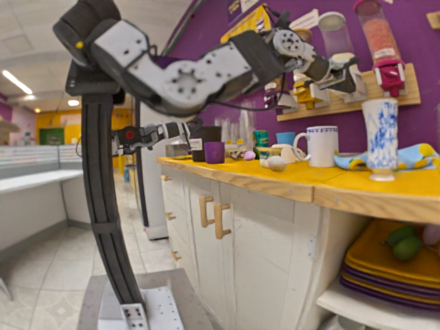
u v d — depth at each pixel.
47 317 0.345
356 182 0.222
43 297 0.480
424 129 0.371
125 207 2.681
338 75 0.299
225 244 0.515
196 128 0.647
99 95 0.315
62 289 0.655
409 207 0.119
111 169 0.360
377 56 0.389
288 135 0.647
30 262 0.733
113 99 0.416
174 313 0.371
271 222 0.360
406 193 0.133
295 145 0.420
